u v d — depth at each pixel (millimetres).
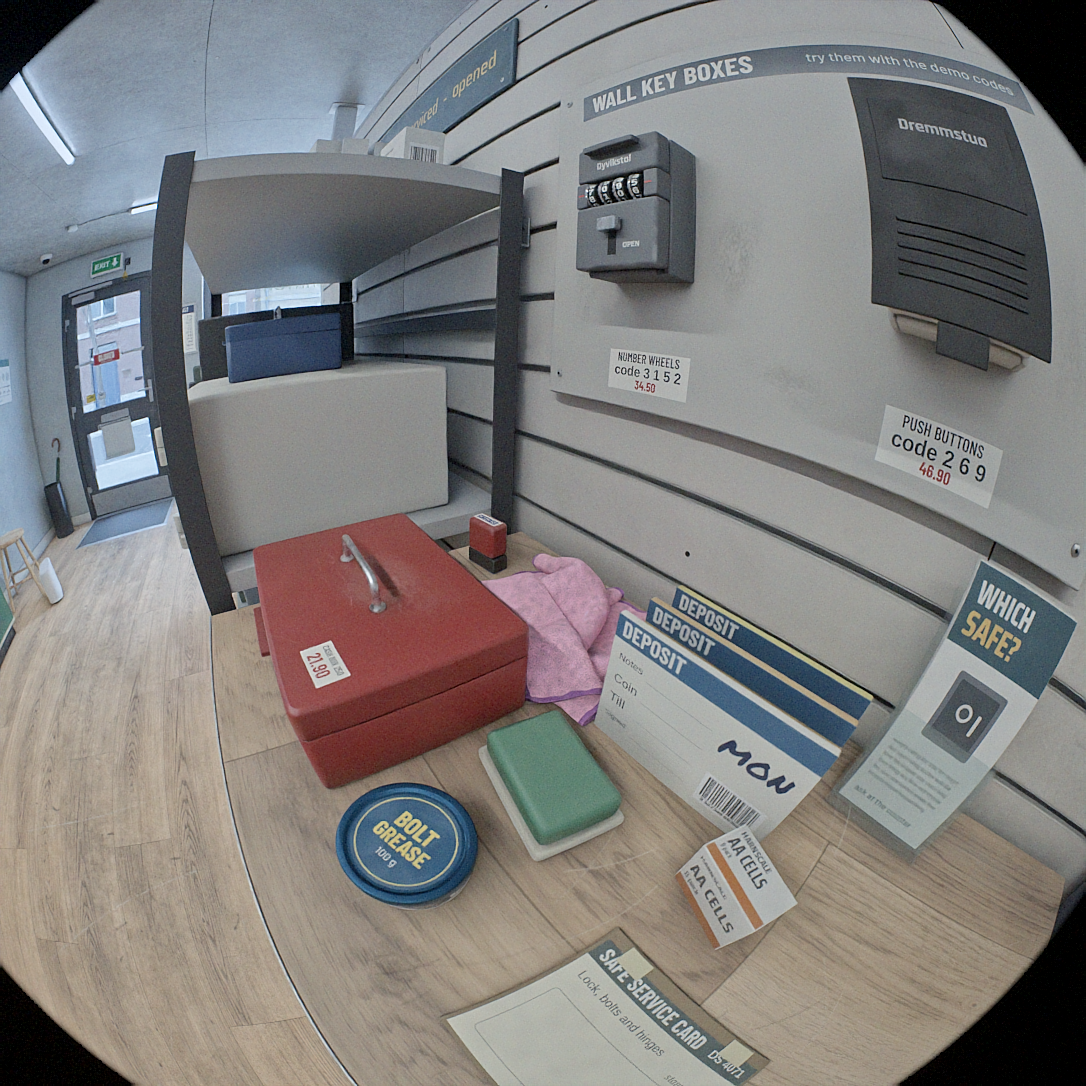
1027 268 54
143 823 706
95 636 1369
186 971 351
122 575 1882
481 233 574
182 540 407
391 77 983
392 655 267
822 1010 69
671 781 249
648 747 264
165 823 743
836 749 151
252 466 442
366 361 761
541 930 168
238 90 753
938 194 80
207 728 1122
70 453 2232
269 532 483
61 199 741
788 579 330
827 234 202
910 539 228
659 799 254
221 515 437
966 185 61
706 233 285
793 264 236
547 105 377
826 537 292
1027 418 116
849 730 164
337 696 229
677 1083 55
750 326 286
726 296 294
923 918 92
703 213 279
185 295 2460
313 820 223
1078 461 80
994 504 152
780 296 255
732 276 283
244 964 453
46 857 370
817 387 255
